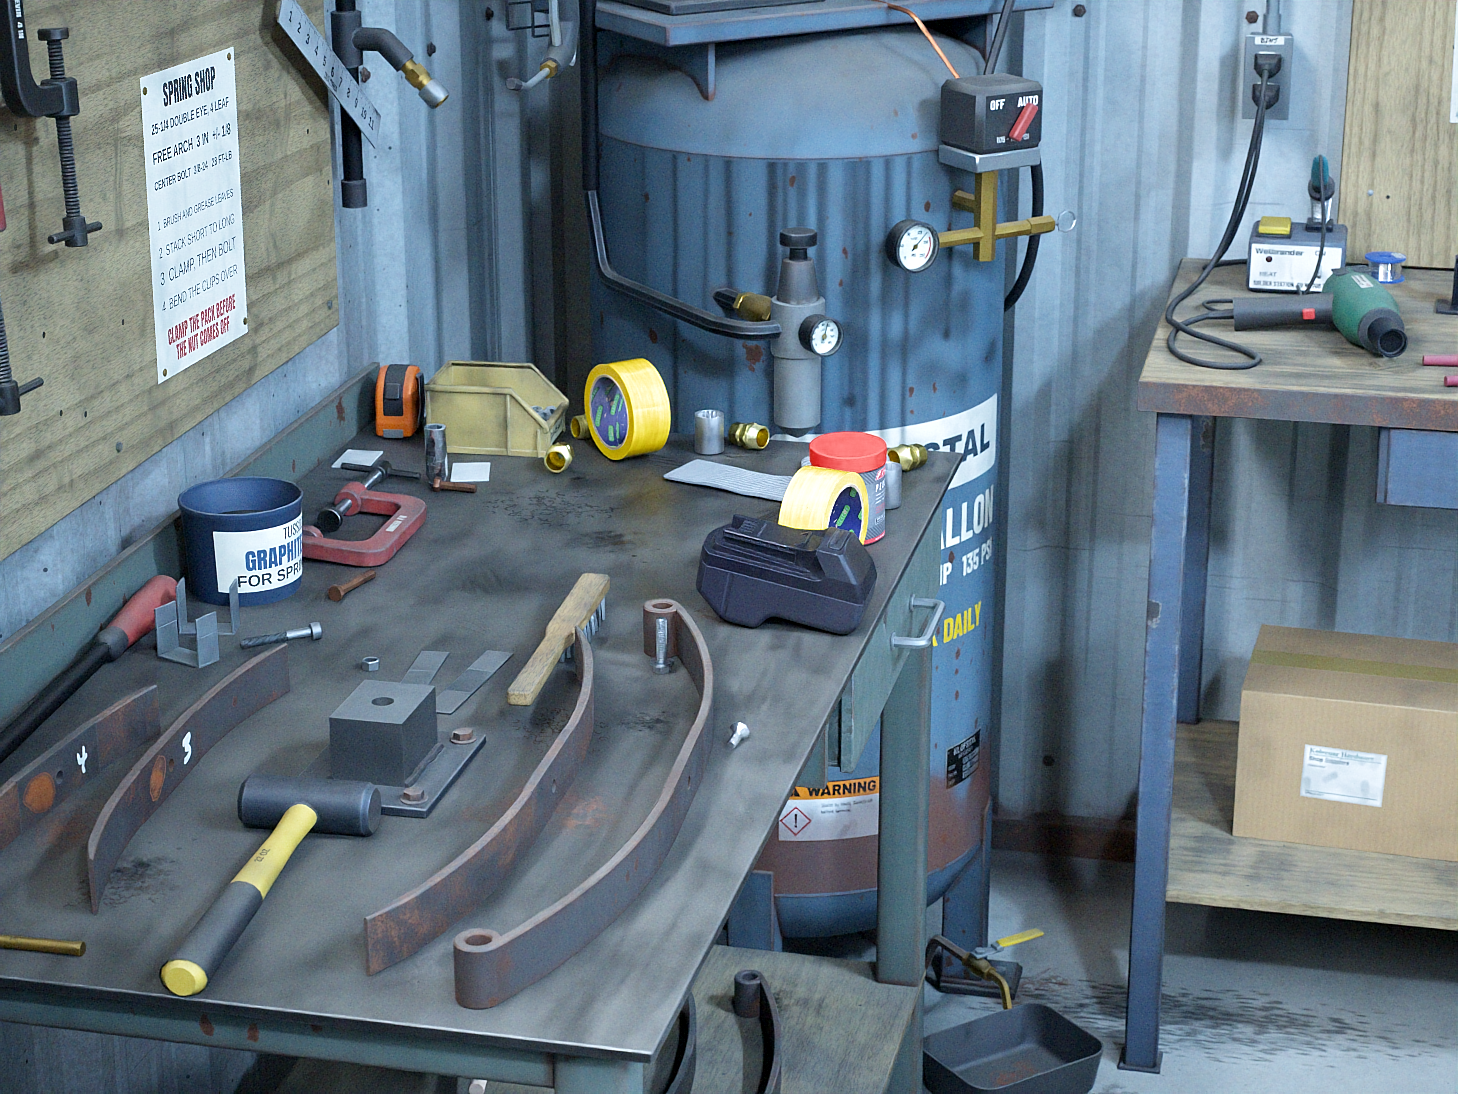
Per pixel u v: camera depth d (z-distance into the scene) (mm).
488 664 2433
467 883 1977
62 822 2133
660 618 2405
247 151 2710
